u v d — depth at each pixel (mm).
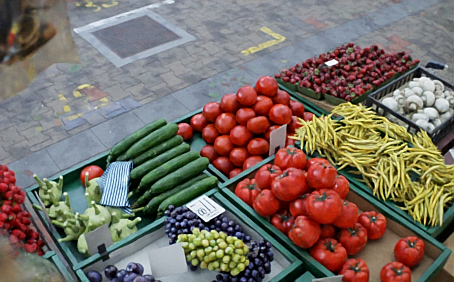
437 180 1449
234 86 3467
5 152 2838
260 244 1208
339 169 1461
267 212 1283
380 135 1658
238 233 1263
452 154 1643
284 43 4008
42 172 2714
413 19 4544
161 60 3730
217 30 4159
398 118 1667
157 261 1165
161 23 4244
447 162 1612
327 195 1187
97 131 3024
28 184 2632
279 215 1307
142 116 3160
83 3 4591
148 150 1549
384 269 1156
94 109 3206
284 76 2067
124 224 1390
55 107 3215
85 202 1563
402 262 1196
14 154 2827
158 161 1510
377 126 1518
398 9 4721
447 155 1641
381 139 1523
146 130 1579
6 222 1282
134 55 3784
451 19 4618
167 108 3237
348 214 1215
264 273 1161
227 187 1426
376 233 1265
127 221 1403
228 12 4462
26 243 1405
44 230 2379
